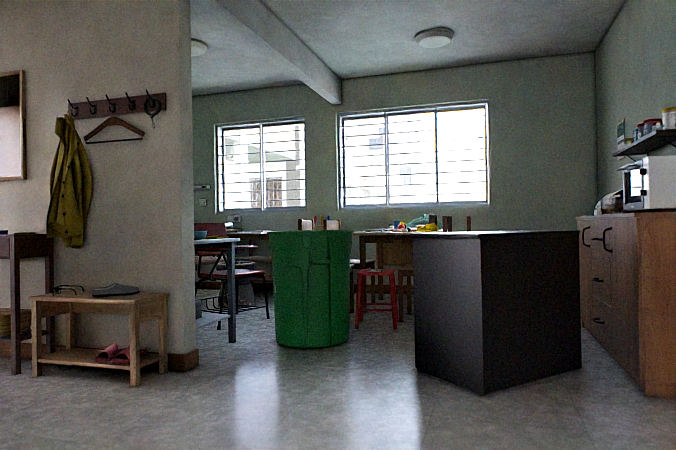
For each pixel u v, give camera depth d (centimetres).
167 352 280.8
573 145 517.9
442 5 398.3
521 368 242.2
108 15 293.6
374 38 466.0
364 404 221.6
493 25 440.6
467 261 236.2
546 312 252.7
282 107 617.8
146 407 223.0
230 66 539.1
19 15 314.6
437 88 560.3
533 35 466.0
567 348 261.1
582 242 356.5
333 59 522.7
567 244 262.5
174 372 276.4
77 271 300.3
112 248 292.5
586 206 514.1
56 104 305.4
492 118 542.4
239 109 635.8
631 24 383.0
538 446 176.9
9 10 317.1
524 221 532.3
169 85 280.7
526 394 230.5
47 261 299.6
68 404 228.7
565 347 260.2
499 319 234.7
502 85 539.3
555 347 255.9
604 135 477.8
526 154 531.8
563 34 464.9
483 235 230.1
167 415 212.9
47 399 236.0
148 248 284.8
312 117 605.7
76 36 300.8
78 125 300.2
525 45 492.0
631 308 237.1
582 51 512.6
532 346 246.7
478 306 230.5
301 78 488.9
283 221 617.1
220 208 652.3
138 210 286.9
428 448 177.0
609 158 460.3
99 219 295.4
